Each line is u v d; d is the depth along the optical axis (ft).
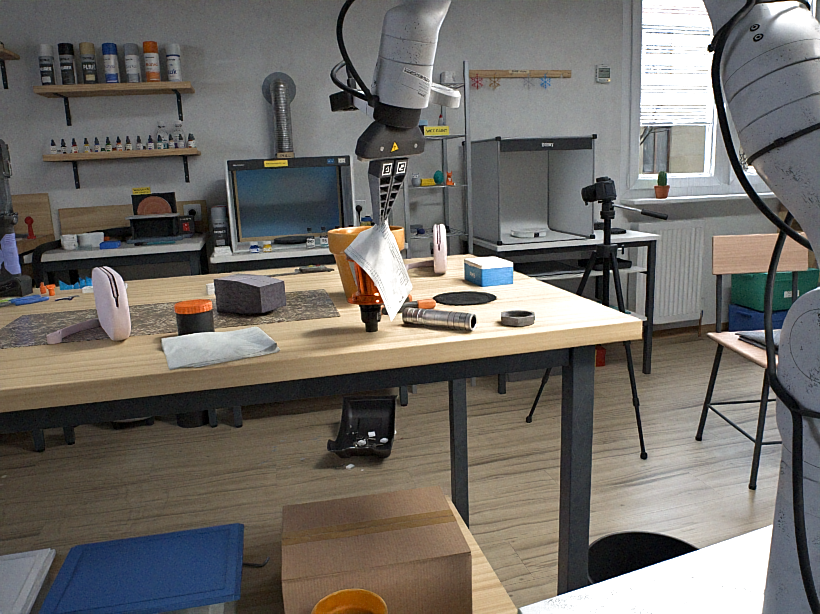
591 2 11.238
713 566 2.153
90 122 9.650
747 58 1.684
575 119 11.623
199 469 8.050
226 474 7.893
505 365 3.163
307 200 10.224
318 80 10.369
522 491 7.208
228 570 4.029
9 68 9.213
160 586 3.881
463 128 11.138
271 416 9.733
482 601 4.355
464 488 5.705
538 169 11.415
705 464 7.615
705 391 9.990
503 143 9.502
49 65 8.901
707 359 11.555
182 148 9.435
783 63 1.615
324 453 8.391
